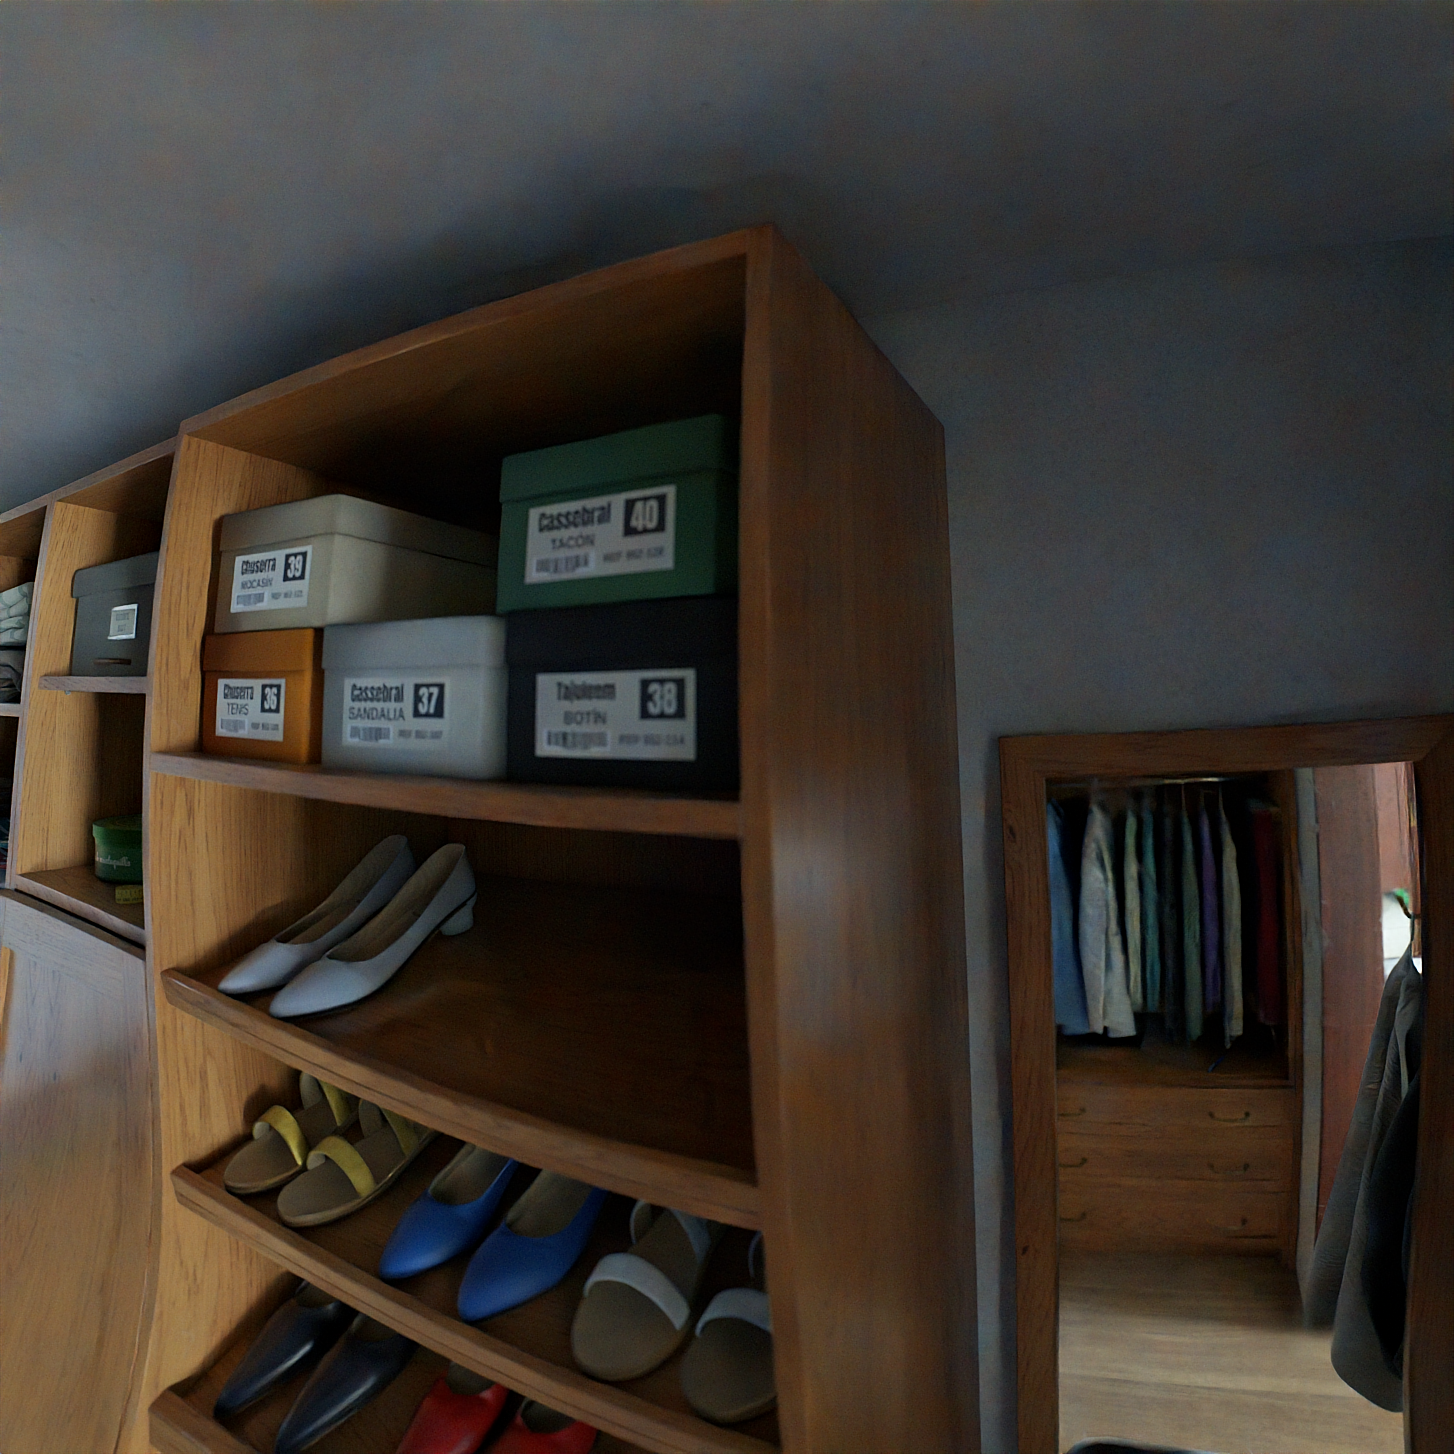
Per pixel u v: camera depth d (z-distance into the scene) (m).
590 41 0.459
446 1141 0.632
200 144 0.472
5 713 0.801
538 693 0.501
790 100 0.535
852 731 0.504
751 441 0.429
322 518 0.609
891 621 0.601
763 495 0.420
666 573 0.482
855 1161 0.433
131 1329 0.496
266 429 0.662
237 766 0.535
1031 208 0.682
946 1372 0.544
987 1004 0.716
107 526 0.879
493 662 0.529
